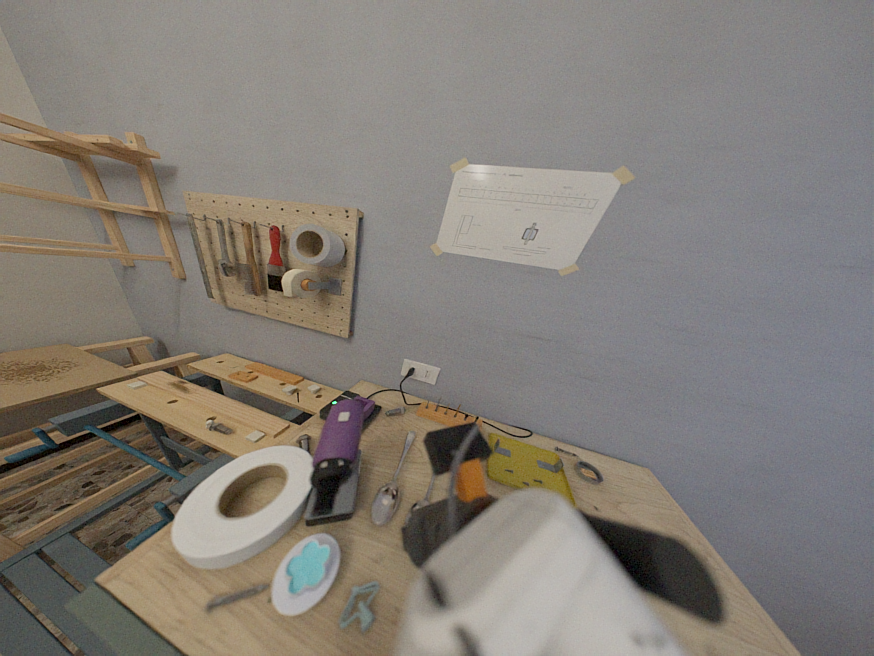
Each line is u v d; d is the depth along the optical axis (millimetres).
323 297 584
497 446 470
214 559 235
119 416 574
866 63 243
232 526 258
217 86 470
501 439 521
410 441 466
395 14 342
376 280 542
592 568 96
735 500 489
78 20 506
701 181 315
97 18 490
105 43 509
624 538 121
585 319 434
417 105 379
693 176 315
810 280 321
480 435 239
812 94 261
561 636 84
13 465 846
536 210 387
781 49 255
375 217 480
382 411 555
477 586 89
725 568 331
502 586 87
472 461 213
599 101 314
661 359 421
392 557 282
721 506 505
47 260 761
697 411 439
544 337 473
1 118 429
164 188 633
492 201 401
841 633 543
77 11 498
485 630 76
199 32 438
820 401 374
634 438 503
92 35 511
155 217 658
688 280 363
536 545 99
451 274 479
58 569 628
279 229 516
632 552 114
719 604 98
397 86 377
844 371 349
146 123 563
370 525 313
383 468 402
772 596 561
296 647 208
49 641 450
